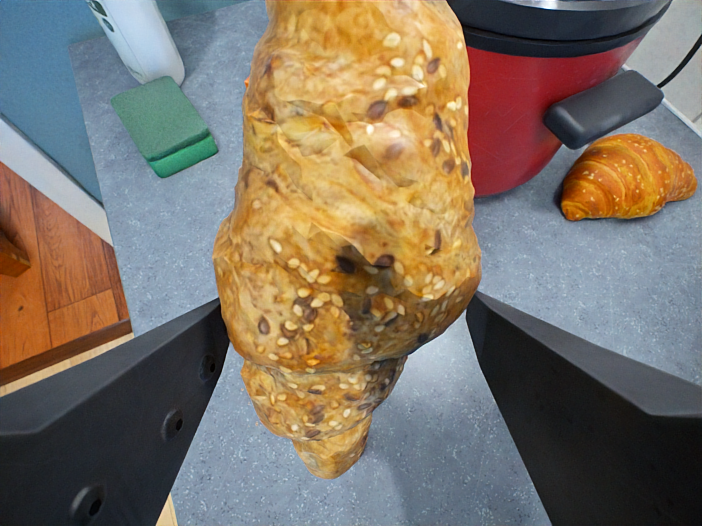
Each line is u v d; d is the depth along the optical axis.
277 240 0.063
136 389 0.063
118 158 0.356
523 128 0.246
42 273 1.267
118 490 0.060
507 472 0.250
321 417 0.084
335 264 0.062
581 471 0.061
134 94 0.350
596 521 0.058
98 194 0.655
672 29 0.380
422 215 0.064
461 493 0.244
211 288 0.301
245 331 0.072
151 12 0.333
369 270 0.062
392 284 0.064
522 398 0.076
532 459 0.074
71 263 1.286
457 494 0.244
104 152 0.359
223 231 0.079
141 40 0.339
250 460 0.249
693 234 0.338
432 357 0.282
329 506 0.239
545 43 0.191
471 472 0.250
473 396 0.271
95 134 0.368
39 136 0.526
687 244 0.333
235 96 0.397
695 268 0.323
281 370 0.078
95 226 0.699
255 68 0.067
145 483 0.066
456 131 0.068
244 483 0.243
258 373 0.087
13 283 1.248
